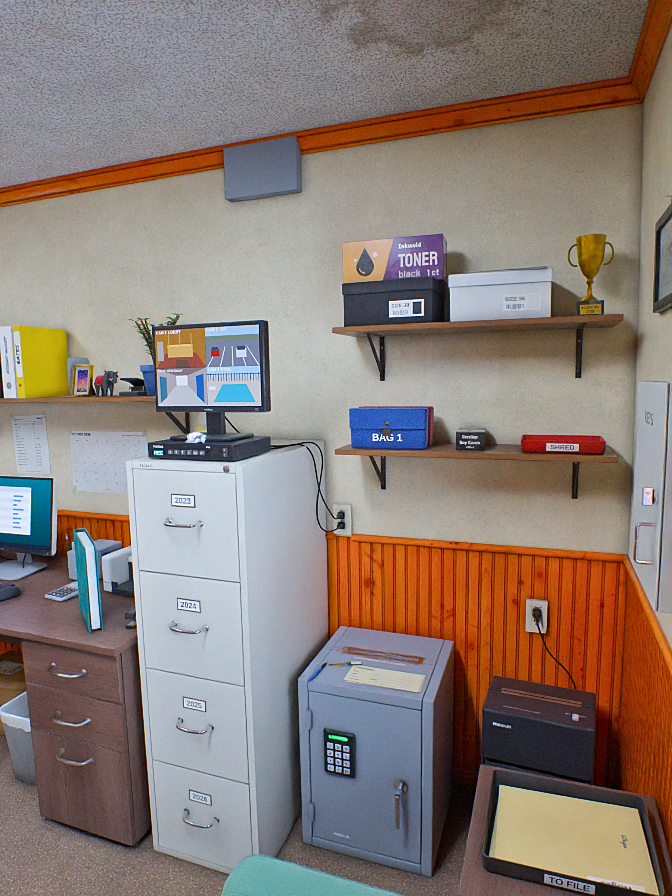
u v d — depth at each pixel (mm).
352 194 2042
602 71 1643
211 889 1728
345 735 1785
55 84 1658
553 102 1771
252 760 1697
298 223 2124
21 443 2724
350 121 1964
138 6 1317
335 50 1525
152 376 2189
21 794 2142
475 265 1928
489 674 2078
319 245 2106
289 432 2236
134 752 1860
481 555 2039
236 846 1758
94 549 1870
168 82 1671
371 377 2098
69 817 1943
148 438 2468
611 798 1268
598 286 1808
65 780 1927
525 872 1082
